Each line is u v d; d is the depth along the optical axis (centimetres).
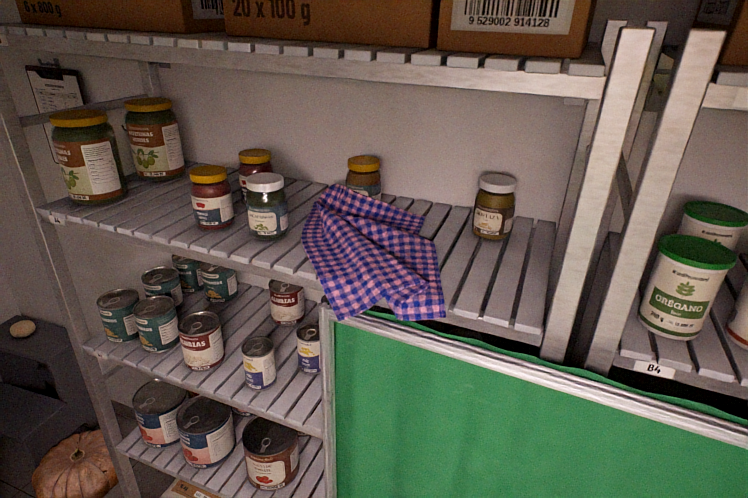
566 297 67.8
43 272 201.2
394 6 68.6
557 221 108.4
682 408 61.6
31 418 195.2
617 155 57.4
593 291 112.3
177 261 143.9
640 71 53.0
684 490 68.5
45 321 218.4
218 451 137.8
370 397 88.3
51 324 210.7
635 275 62.8
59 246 115.8
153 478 199.5
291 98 121.0
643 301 73.1
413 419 85.7
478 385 76.4
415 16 67.9
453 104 106.1
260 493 132.4
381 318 79.3
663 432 66.3
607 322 67.1
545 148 102.6
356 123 117.1
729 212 80.5
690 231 80.8
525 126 102.3
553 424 73.5
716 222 77.0
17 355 215.8
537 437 75.1
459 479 87.6
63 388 203.1
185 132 139.1
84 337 127.6
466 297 79.0
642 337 70.6
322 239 96.1
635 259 61.9
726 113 88.1
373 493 101.2
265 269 89.7
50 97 149.8
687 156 93.3
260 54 70.9
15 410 198.8
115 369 142.0
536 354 121.4
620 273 63.4
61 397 203.2
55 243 114.7
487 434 79.3
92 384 133.4
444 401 80.5
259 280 153.8
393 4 68.5
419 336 73.4
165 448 146.0
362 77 66.4
